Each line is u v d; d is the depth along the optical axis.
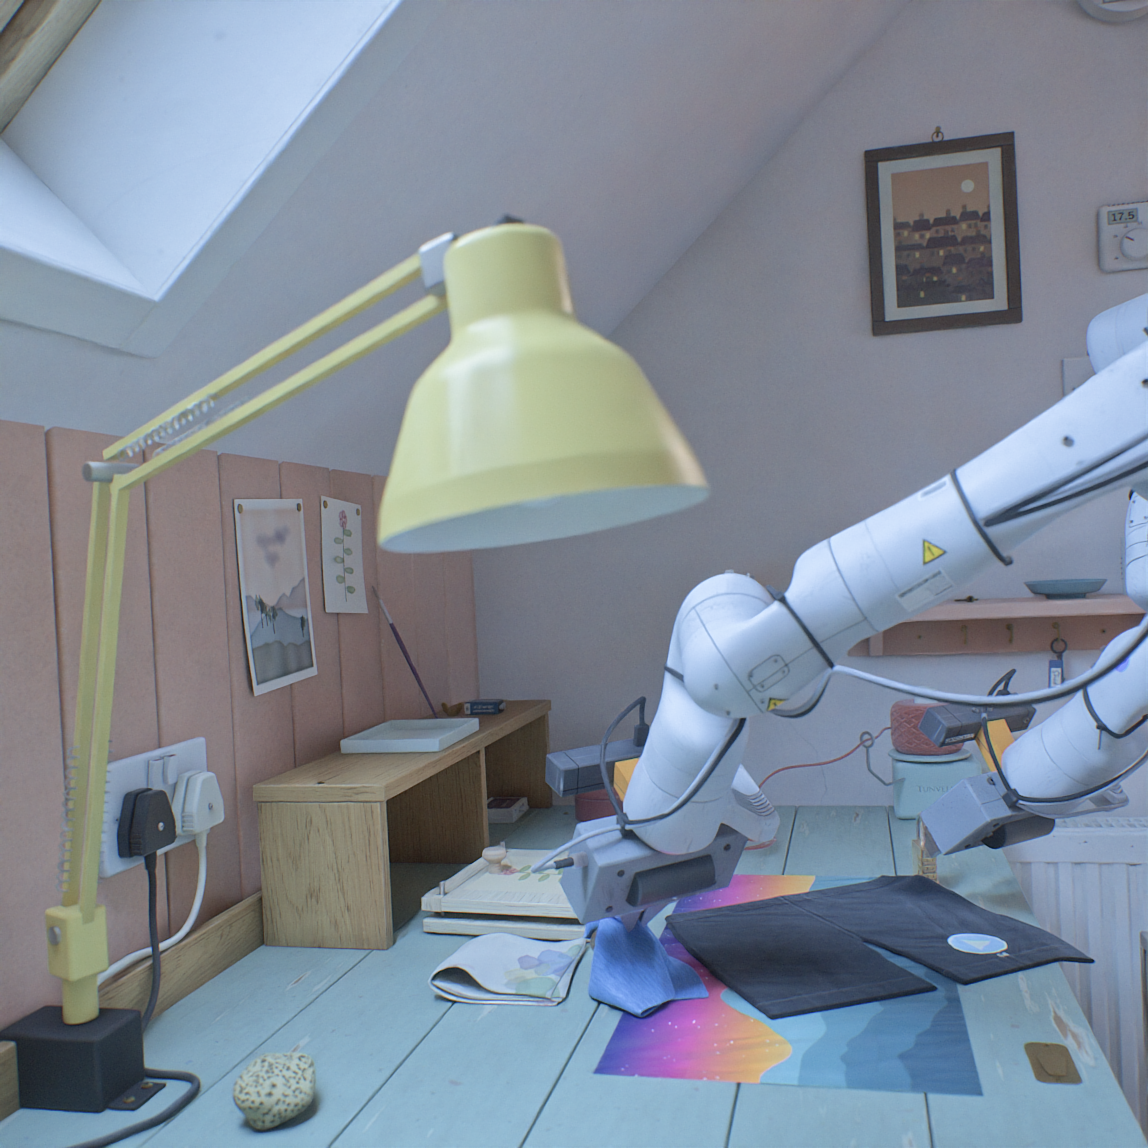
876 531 0.727
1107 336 1.025
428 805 1.373
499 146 1.077
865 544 0.726
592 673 1.805
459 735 1.309
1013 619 1.644
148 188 0.848
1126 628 1.610
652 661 1.782
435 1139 0.712
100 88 0.855
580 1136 0.707
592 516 0.598
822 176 1.705
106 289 0.794
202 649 1.071
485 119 1.021
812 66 1.559
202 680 1.069
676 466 0.482
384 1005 0.935
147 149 0.847
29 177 0.849
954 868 1.245
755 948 1.011
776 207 1.722
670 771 0.818
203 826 0.998
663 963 0.927
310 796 1.083
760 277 1.730
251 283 0.939
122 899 0.939
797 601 0.732
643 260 1.640
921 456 1.682
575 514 0.600
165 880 0.997
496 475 0.456
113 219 0.855
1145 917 1.534
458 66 0.928
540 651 1.824
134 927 0.952
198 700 1.061
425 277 0.551
